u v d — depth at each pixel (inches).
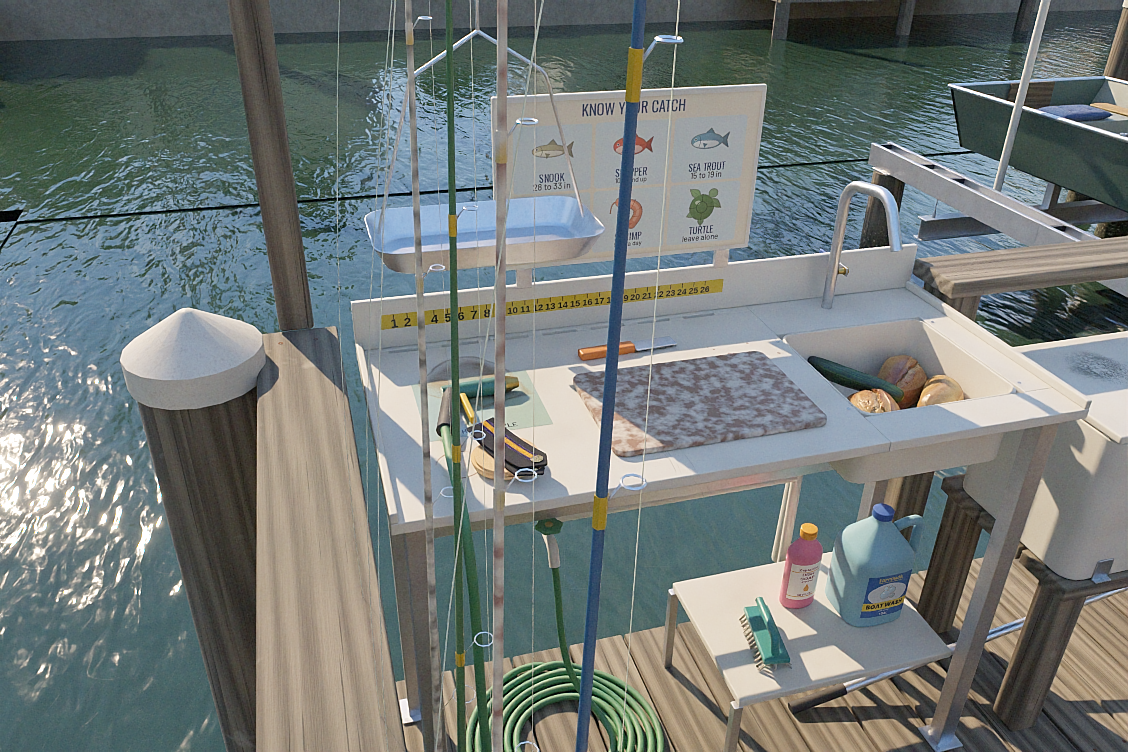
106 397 171.89
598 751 79.81
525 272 68.21
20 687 112.38
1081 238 175.00
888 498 88.46
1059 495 72.73
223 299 210.23
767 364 66.42
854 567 76.89
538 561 134.18
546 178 64.95
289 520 46.49
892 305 76.81
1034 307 214.58
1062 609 74.84
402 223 58.96
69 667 115.25
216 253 234.05
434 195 276.89
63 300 208.20
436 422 59.69
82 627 121.19
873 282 78.76
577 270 228.75
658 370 65.35
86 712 109.31
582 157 64.96
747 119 67.20
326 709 36.29
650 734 80.42
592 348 67.75
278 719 35.83
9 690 111.95
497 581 23.52
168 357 56.39
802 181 295.71
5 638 119.27
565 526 141.30
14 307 204.59
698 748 80.24
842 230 72.50
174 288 214.98
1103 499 69.55
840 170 307.03
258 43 55.10
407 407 61.26
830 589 81.21
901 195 225.42
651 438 57.68
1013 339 199.89
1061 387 64.33
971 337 71.88
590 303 71.69
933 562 89.98
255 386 59.42
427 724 60.86
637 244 69.64
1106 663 89.70
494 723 26.15
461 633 33.18
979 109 223.97
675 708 83.97
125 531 138.35
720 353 68.78
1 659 116.18
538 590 128.88
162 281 218.33
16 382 176.08
